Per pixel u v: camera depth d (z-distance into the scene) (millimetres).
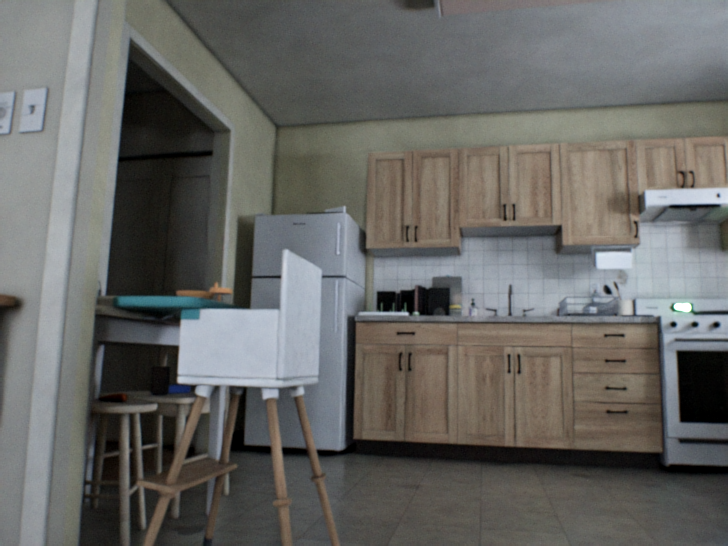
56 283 1358
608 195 3961
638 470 3387
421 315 3934
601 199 3967
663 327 3447
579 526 2192
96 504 2284
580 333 3591
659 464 3456
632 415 3458
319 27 3428
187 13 3306
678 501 2607
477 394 3673
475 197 4152
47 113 1456
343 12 3272
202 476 1634
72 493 1361
